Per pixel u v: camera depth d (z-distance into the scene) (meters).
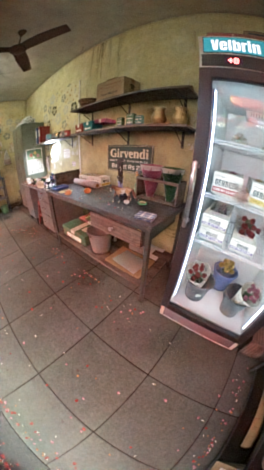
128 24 0.577
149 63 0.873
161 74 0.893
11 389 0.565
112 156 1.638
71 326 1.125
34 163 2.469
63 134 1.823
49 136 2.027
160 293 1.477
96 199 1.336
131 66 0.970
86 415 0.554
